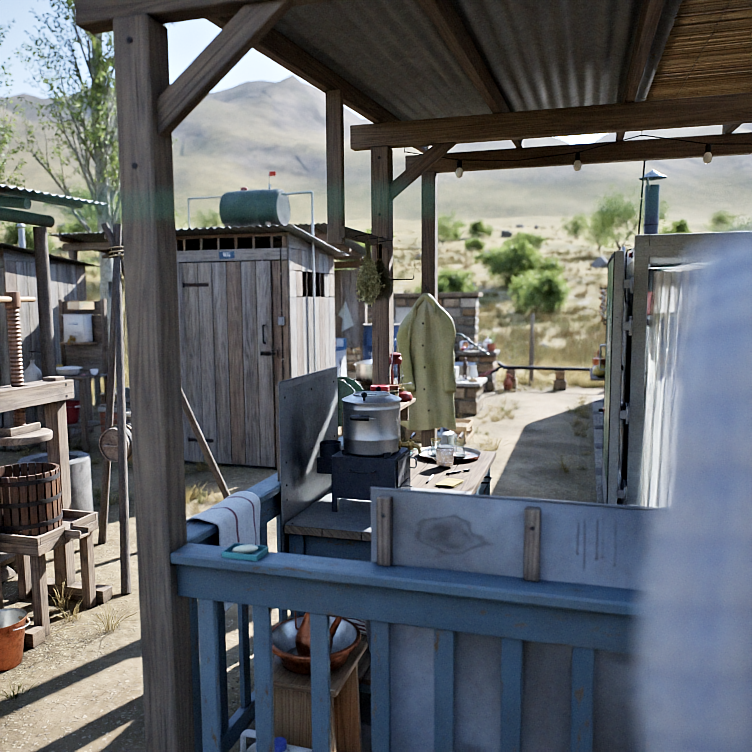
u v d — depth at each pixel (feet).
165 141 5.946
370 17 8.171
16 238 141.778
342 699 8.122
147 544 6.185
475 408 31.784
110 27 5.959
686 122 11.115
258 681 6.164
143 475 6.121
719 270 0.763
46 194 16.252
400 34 8.779
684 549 0.748
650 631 0.767
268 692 6.147
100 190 44.275
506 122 11.897
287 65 8.786
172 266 6.092
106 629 11.375
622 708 5.457
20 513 12.140
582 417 31.120
